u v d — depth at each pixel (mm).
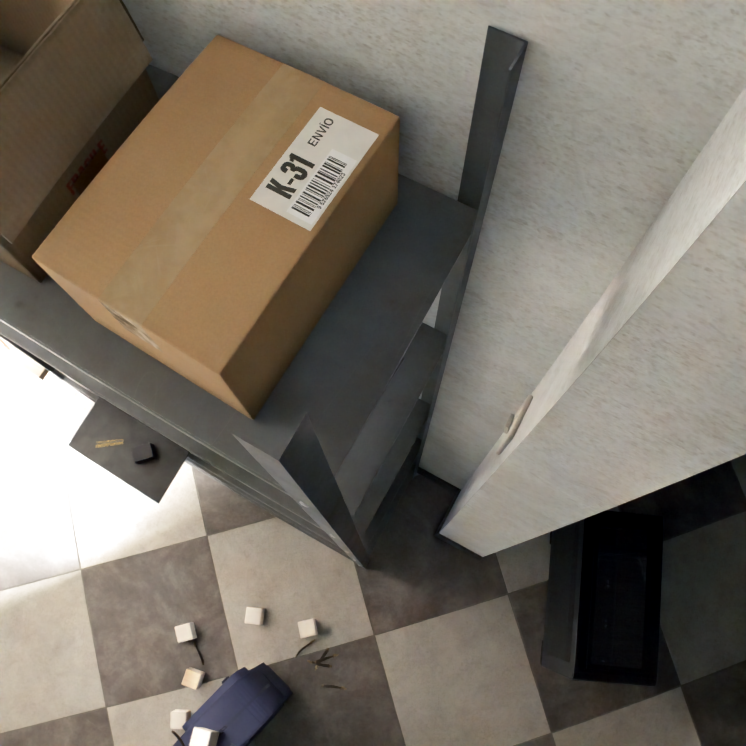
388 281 680
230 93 586
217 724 1596
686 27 401
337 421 636
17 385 2298
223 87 589
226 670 2002
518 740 1924
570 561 1823
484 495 1210
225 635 2034
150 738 1940
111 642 2030
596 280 710
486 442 1480
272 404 642
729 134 392
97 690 1984
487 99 549
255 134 571
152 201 553
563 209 635
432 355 1036
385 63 582
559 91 507
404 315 668
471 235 694
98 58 592
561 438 733
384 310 670
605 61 458
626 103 482
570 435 710
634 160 529
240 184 556
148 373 654
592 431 667
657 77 446
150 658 2014
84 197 556
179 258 535
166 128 576
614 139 520
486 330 970
